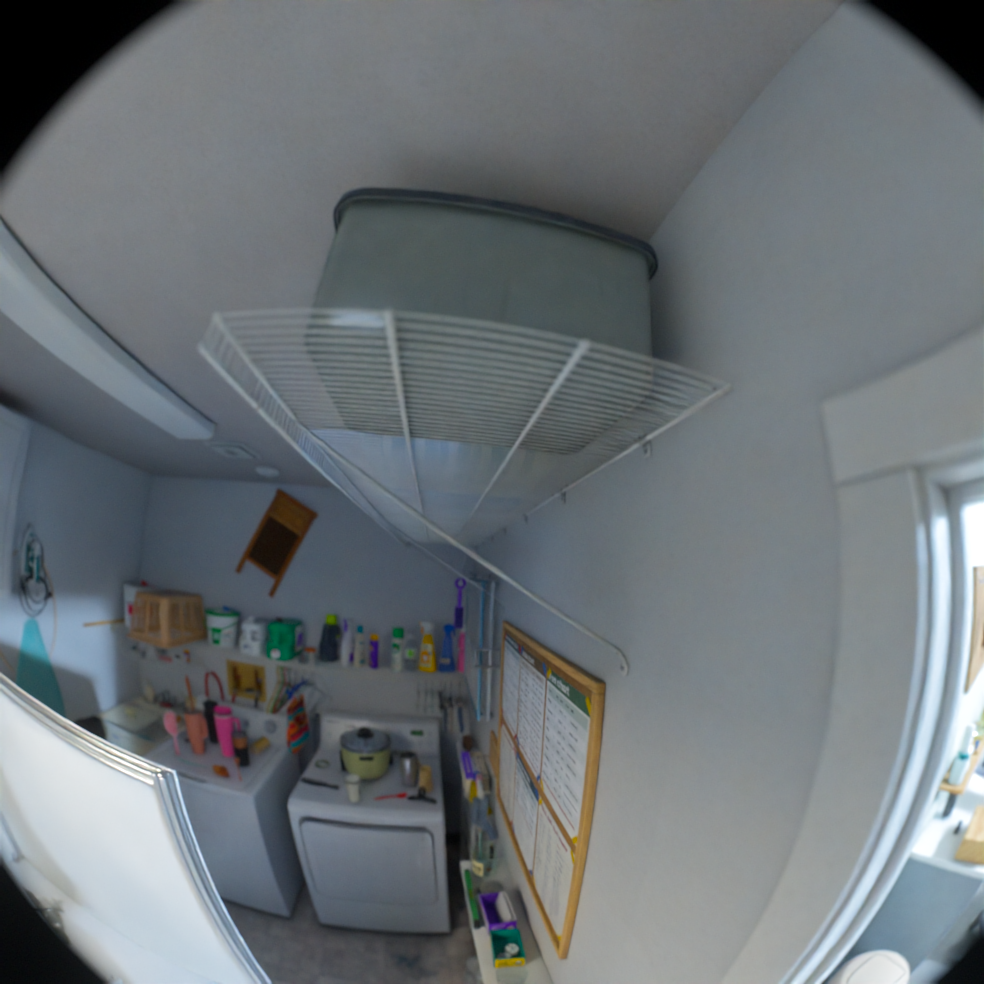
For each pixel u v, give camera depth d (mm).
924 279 93
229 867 849
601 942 300
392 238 263
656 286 403
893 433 132
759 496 253
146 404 699
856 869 84
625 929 269
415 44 135
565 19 111
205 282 417
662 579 378
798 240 182
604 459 549
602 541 536
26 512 648
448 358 282
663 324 392
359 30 102
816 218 158
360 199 259
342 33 99
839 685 151
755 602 247
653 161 280
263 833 981
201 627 1649
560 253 302
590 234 315
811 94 94
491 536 1585
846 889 80
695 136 230
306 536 2014
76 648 953
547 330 290
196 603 1638
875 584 141
